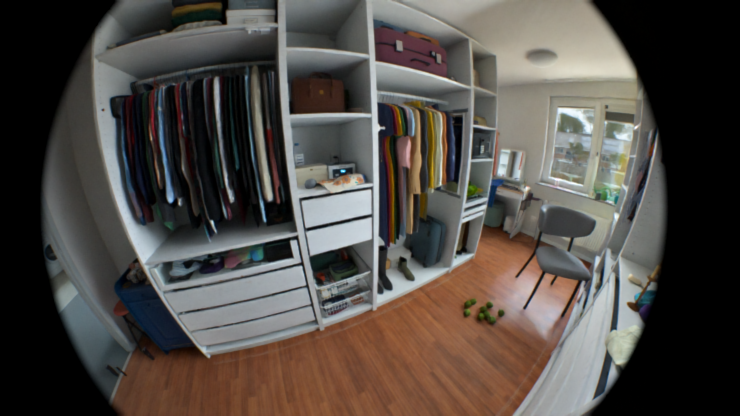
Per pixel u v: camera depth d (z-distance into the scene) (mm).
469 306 1428
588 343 382
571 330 714
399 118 1113
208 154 821
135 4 337
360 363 1099
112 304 813
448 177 1462
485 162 1763
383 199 1377
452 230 1803
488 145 1603
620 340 198
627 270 391
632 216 526
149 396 587
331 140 1514
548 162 2040
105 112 453
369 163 1152
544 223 1331
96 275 734
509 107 2346
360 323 1436
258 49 844
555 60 1019
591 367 265
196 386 785
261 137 856
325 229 1118
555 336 924
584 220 1069
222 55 799
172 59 643
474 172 1920
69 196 577
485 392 758
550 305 1209
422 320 1406
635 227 409
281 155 1092
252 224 1166
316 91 894
